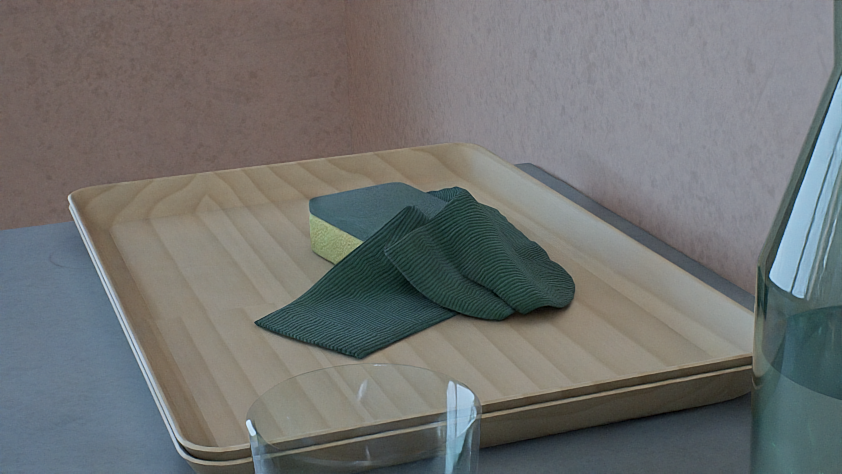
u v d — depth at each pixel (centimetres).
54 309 79.8
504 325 72.8
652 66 86.9
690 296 72.5
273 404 64.8
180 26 141.4
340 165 96.9
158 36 141.0
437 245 76.3
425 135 128.1
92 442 64.0
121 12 139.1
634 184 91.2
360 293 76.1
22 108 138.6
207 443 60.8
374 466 59.9
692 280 72.8
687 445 61.9
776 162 75.6
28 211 141.7
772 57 74.6
